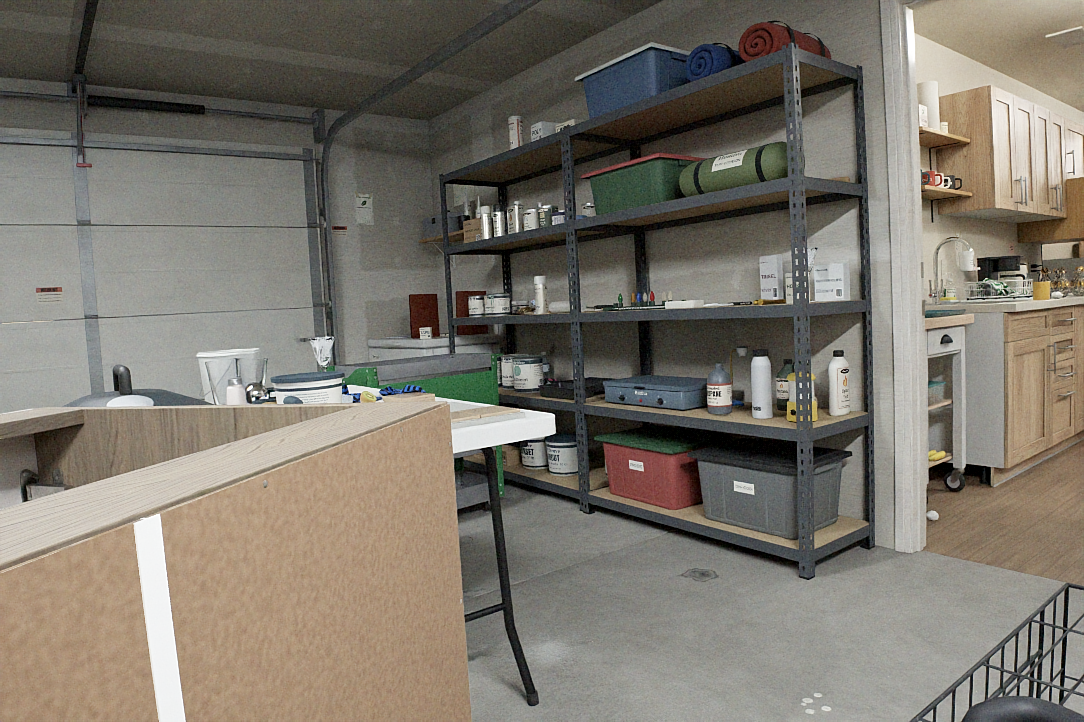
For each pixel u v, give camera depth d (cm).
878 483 269.7
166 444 80.3
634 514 312.3
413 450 63.8
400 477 61.2
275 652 43.4
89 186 393.1
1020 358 340.7
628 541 295.9
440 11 334.5
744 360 316.3
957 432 331.2
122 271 404.6
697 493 308.8
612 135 342.1
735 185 262.7
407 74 364.3
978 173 385.3
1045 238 467.9
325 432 56.4
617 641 207.4
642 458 312.5
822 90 270.9
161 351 418.6
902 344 256.6
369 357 498.7
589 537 304.0
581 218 340.6
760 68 241.4
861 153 257.8
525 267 443.8
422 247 527.5
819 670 183.0
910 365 256.0
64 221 385.9
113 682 31.6
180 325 424.7
